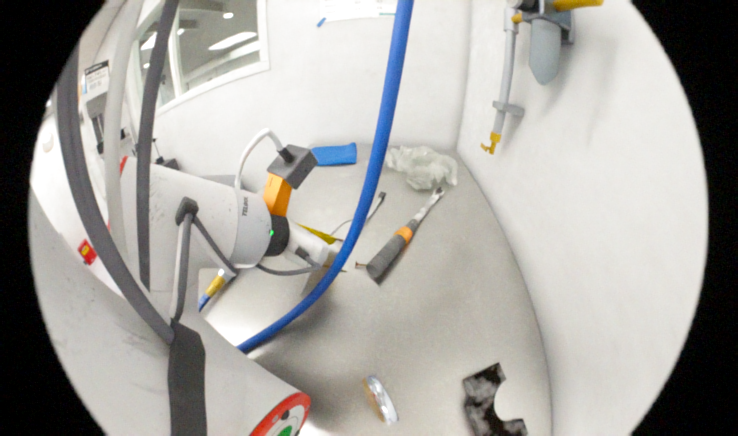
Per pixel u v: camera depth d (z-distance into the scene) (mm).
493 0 234
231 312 230
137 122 757
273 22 478
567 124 167
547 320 186
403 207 429
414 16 443
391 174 552
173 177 94
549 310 188
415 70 580
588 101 115
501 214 380
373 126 747
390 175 547
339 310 248
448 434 115
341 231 370
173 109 725
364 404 153
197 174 1036
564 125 173
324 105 712
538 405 109
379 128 140
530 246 266
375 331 225
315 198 459
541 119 225
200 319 103
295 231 207
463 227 375
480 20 343
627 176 78
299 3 428
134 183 62
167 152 939
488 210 420
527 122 268
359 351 204
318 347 206
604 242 113
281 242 197
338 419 138
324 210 422
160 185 81
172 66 560
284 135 816
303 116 750
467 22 415
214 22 3882
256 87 671
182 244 78
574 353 113
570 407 71
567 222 182
